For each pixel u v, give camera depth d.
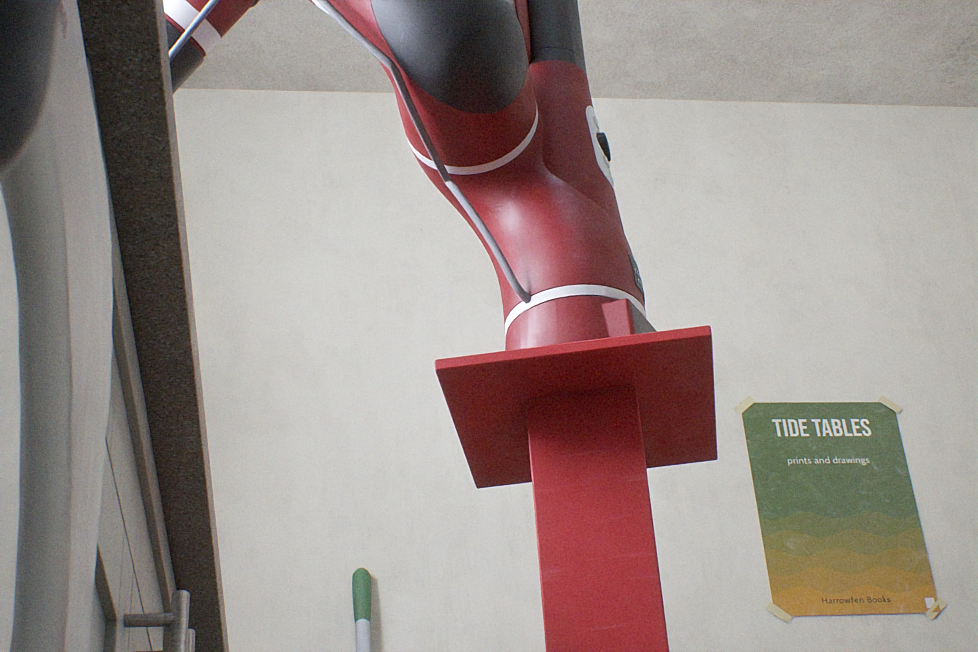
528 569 2.662
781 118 3.283
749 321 2.991
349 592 2.605
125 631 1.096
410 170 3.102
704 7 3.049
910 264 3.108
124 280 1.083
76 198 0.567
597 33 3.093
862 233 3.138
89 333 0.606
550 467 1.369
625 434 1.376
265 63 3.107
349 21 1.489
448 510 2.706
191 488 1.372
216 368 2.810
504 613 2.614
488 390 1.391
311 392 2.804
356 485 2.714
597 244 1.479
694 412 1.450
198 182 3.031
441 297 2.946
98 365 0.637
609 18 3.059
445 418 2.805
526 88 1.511
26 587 0.529
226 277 2.919
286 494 2.690
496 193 1.554
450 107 1.464
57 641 0.536
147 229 1.047
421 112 1.488
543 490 1.358
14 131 0.215
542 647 2.588
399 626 2.582
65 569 0.547
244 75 3.133
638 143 3.203
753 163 3.207
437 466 2.751
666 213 3.112
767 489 2.794
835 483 2.815
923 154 3.271
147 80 0.922
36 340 0.535
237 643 2.536
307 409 2.785
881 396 2.926
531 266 1.475
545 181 1.542
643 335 1.345
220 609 1.610
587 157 1.564
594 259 1.465
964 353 3.004
